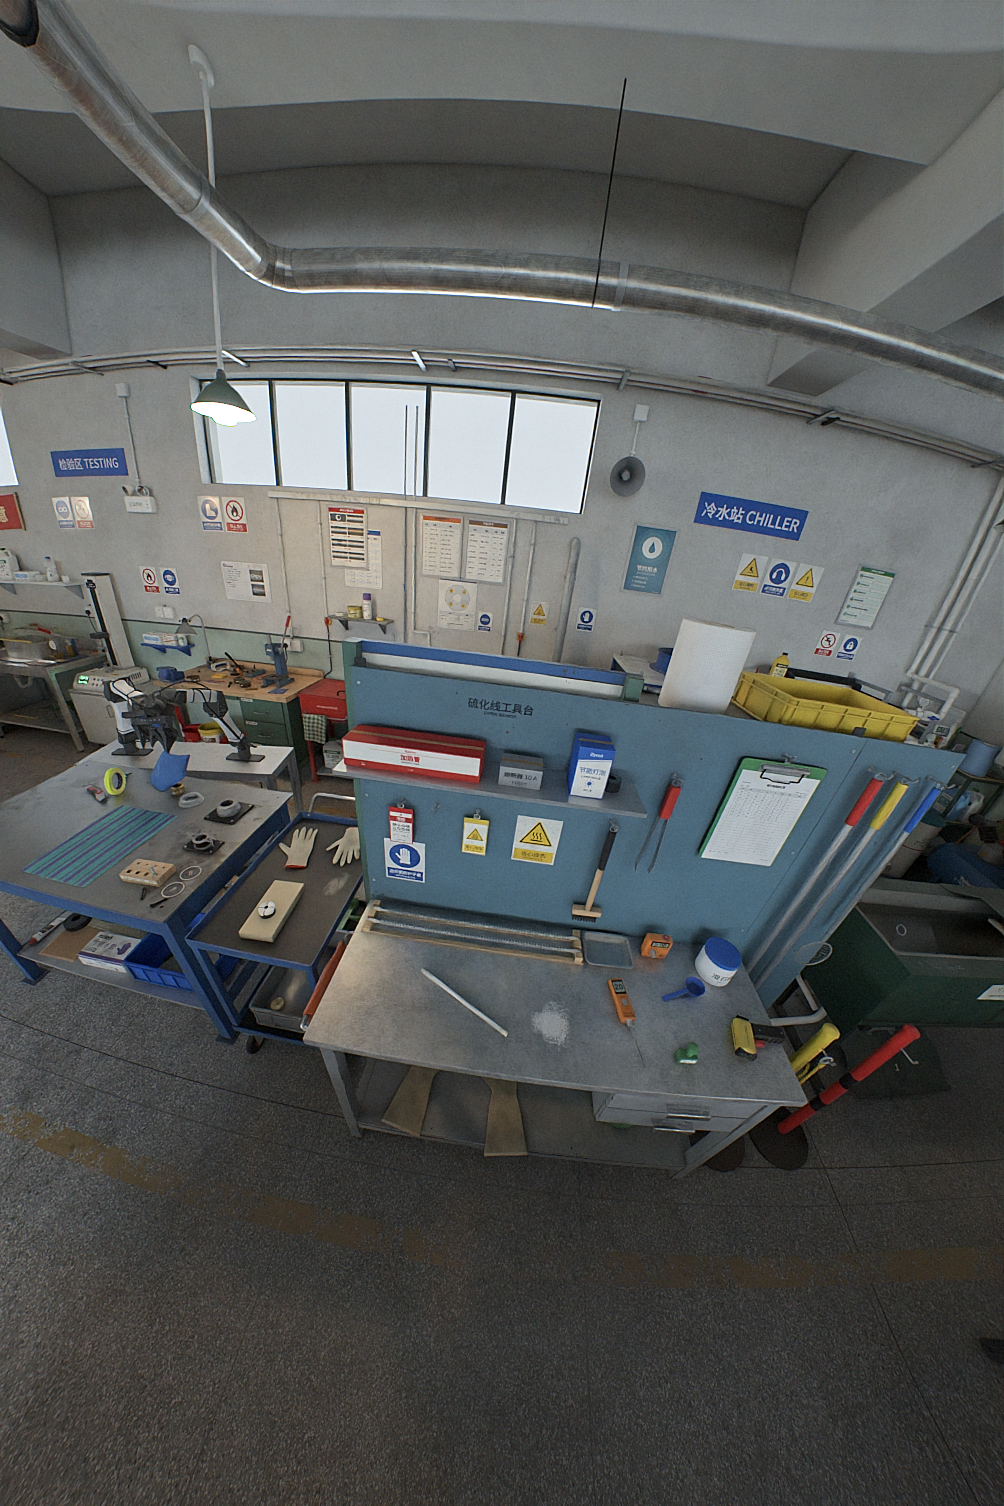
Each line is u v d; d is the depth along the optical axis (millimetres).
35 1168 990
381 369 2269
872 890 1479
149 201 1832
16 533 2896
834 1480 683
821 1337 865
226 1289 872
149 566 2969
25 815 1363
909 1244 1041
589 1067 880
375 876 1210
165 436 2512
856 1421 741
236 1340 788
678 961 1171
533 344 2153
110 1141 1111
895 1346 841
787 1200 1179
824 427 2191
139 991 1416
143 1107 1221
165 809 1524
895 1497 678
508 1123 1228
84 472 2639
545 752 947
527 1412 745
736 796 935
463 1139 1181
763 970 1225
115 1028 1430
